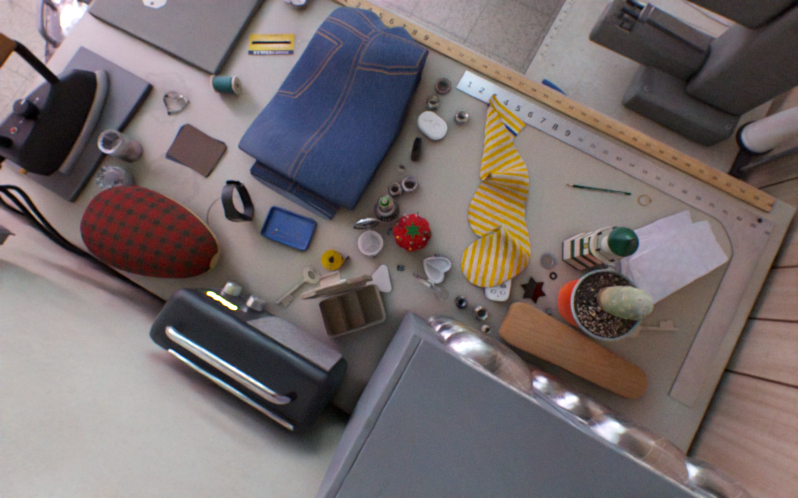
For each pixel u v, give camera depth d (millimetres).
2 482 228
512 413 250
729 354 561
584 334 572
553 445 246
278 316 561
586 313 500
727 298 570
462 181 612
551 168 610
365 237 603
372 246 600
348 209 586
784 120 589
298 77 613
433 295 588
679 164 598
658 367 562
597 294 498
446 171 615
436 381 254
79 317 453
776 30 527
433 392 253
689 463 366
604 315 494
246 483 340
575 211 599
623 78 774
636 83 721
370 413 253
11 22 1713
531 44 1610
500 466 245
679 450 434
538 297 577
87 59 653
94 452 283
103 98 635
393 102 592
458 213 605
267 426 450
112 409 337
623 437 285
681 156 600
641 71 731
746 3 526
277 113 597
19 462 245
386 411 253
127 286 626
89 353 396
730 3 536
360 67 583
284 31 661
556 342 541
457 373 254
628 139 607
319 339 585
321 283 493
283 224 608
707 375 558
